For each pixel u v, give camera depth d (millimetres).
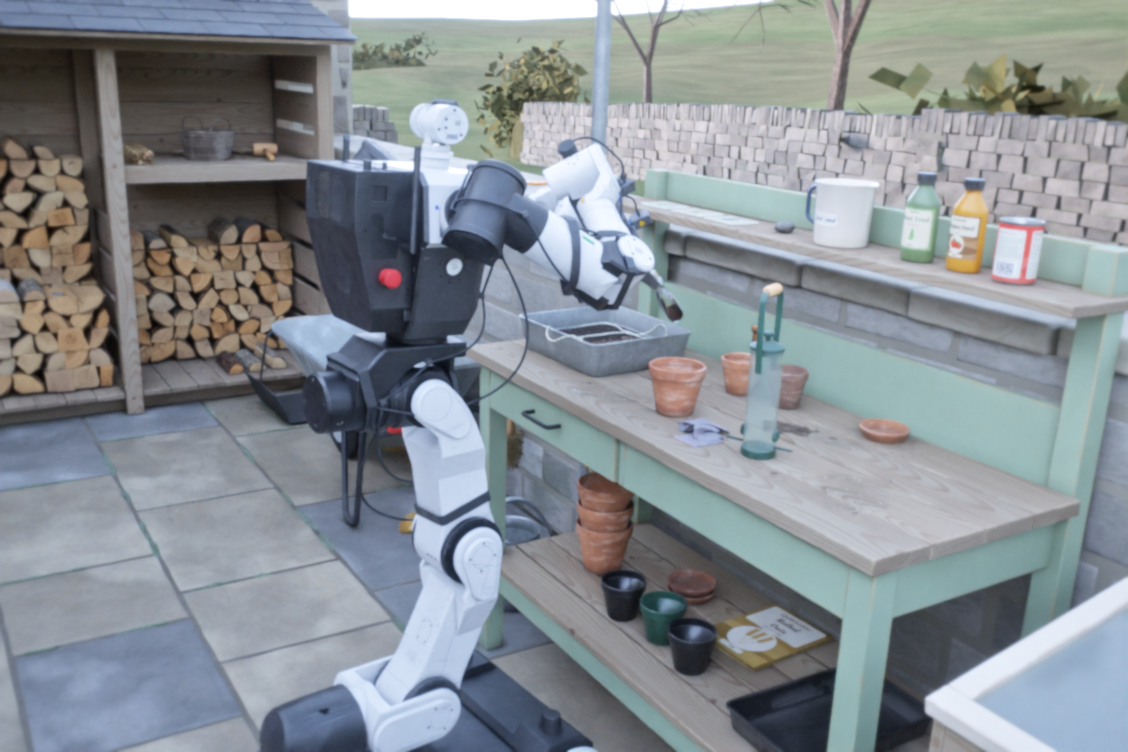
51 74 4890
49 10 4277
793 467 2029
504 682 2510
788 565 1882
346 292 1941
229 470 4221
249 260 5316
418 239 1882
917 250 2085
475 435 2112
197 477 4140
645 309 2997
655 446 2122
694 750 2208
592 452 2381
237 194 5458
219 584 3324
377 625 3123
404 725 2161
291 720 2078
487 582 2198
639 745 2615
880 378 2328
